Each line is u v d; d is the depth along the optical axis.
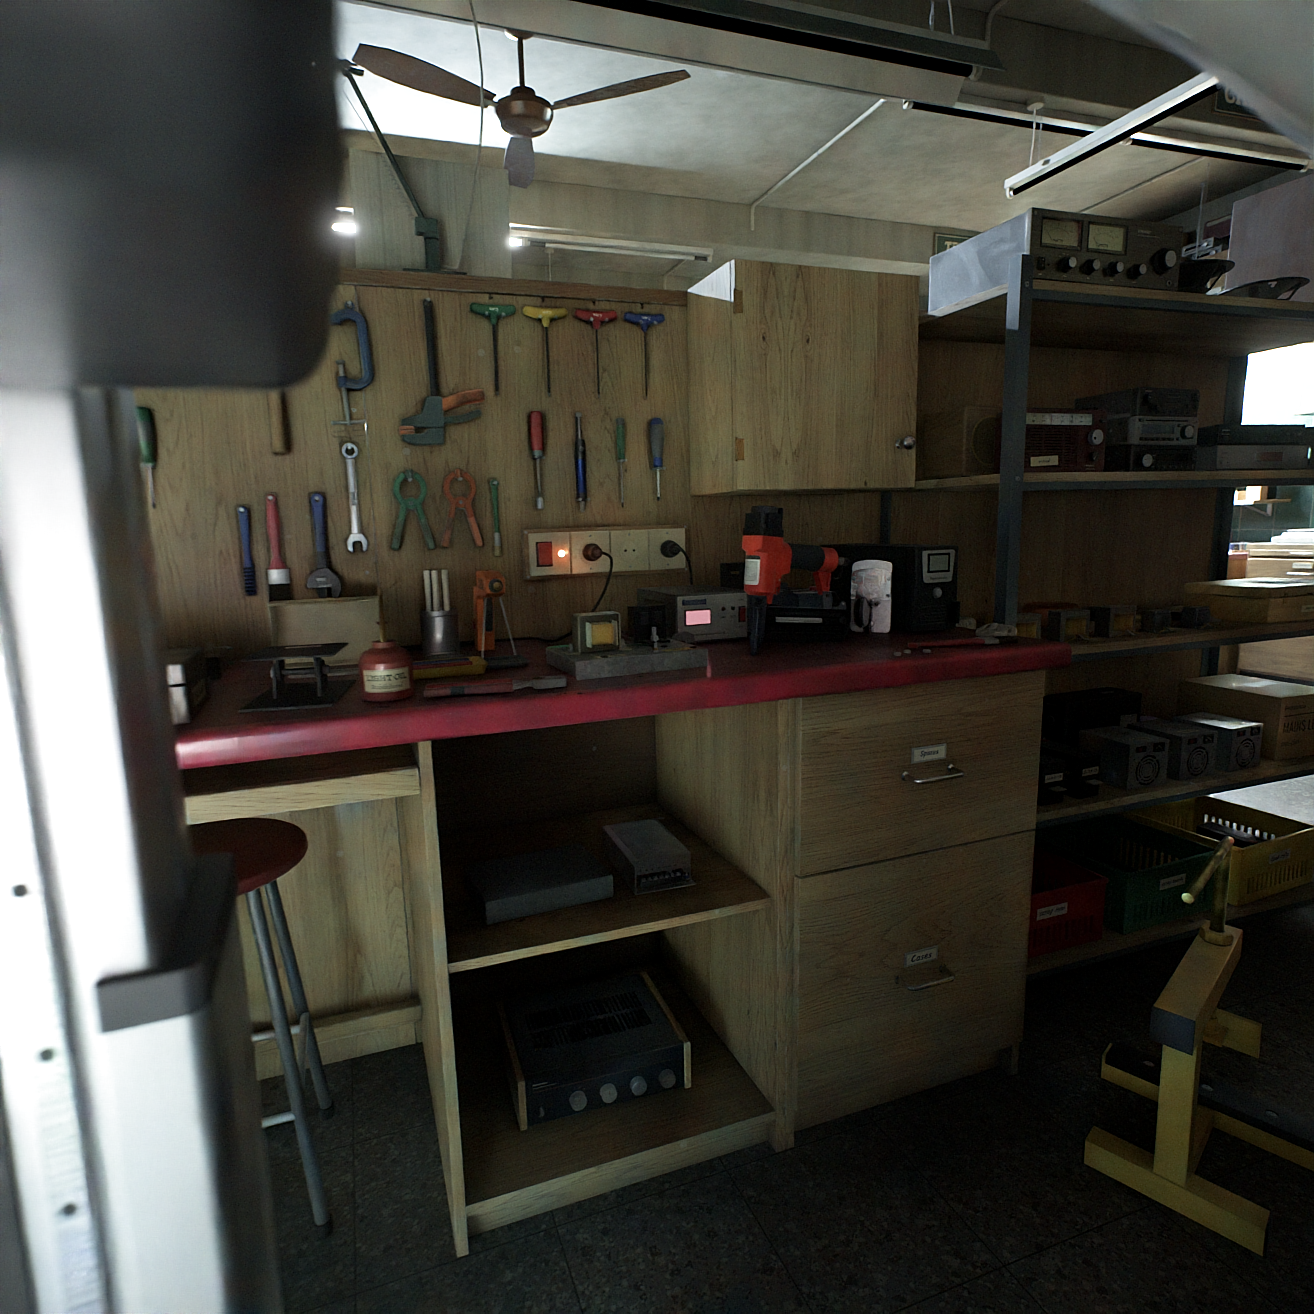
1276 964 1.889
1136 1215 1.231
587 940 1.209
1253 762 1.923
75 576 0.255
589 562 1.634
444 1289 1.145
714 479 1.607
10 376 0.208
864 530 1.886
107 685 0.263
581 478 1.618
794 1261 1.169
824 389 1.550
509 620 1.633
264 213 0.113
